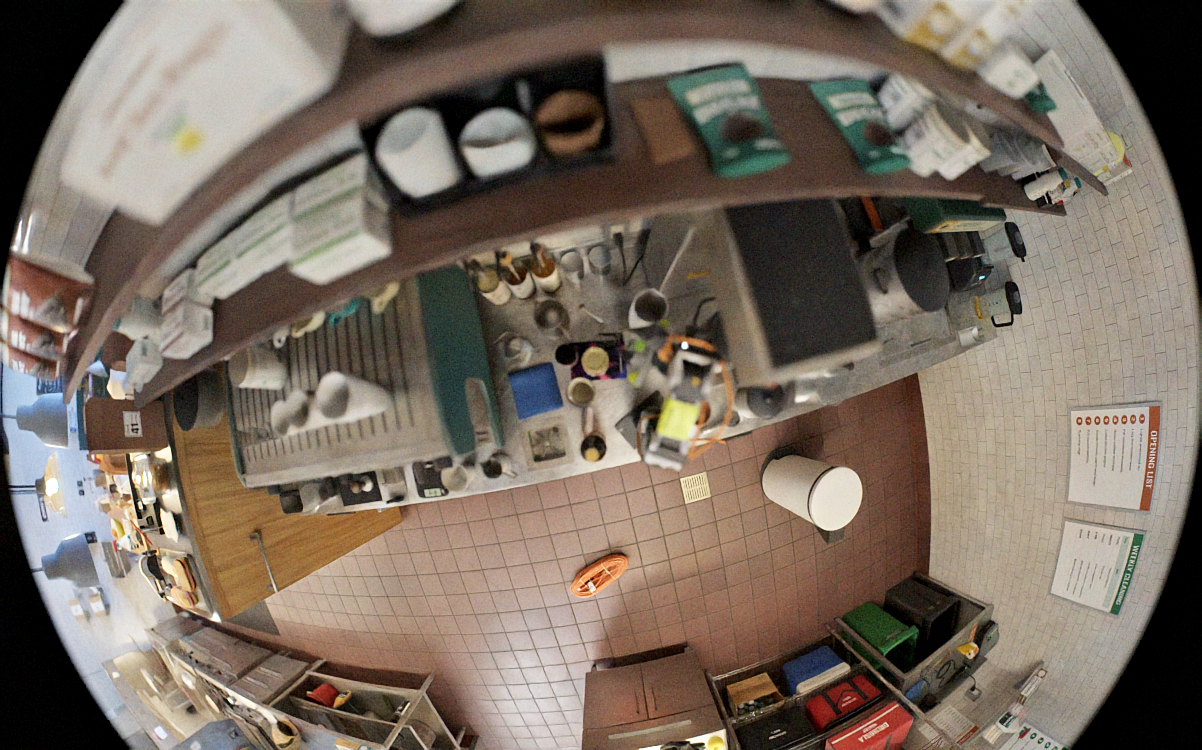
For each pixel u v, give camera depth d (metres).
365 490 1.150
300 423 0.608
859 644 1.579
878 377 1.193
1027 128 0.206
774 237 0.516
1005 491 1.176
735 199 0.486
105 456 0.608
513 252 1.089
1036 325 0.919
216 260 0.394
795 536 2.013
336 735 1.022
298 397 0.613
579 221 0.473
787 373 0.505
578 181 0.477
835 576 1.981
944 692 0.978
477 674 1.932
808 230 0.518
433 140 0.376
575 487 2.049
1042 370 0.911
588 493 2.045
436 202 0.457
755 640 1.950
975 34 0.120
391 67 0.172
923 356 1.200
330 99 0.171
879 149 0.436
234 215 0.447
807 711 1.319
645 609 1.982
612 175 0.478
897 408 2.074
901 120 0.461
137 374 0.399
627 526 2.029
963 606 1.366
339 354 0.732
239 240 0.395
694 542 2.018
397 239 0.472
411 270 0.474
